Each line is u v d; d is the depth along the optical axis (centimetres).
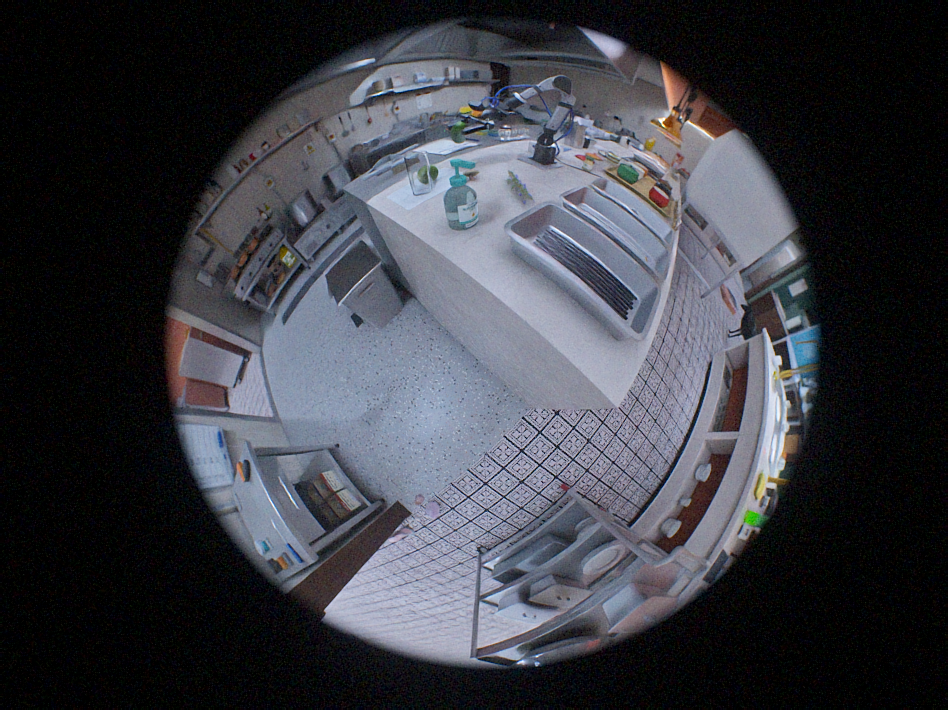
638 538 41.3
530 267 39.3
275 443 76.4
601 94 106.4
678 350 128.9
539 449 110.1
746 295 167.6
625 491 96.1
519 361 58.0
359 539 40.3
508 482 103.6
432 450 108.9
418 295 110.2
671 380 121.1
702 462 69.4
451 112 146.7
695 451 77.9
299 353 123.2
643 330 29.0
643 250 43.2
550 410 117.1
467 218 38.7
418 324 131.7
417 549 80.4
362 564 27.0
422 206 45.8
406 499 96.5
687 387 118.6
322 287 142.6
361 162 116.3
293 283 147.1
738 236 54.4
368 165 116.0
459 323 81.0
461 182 30.6
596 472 103.6
